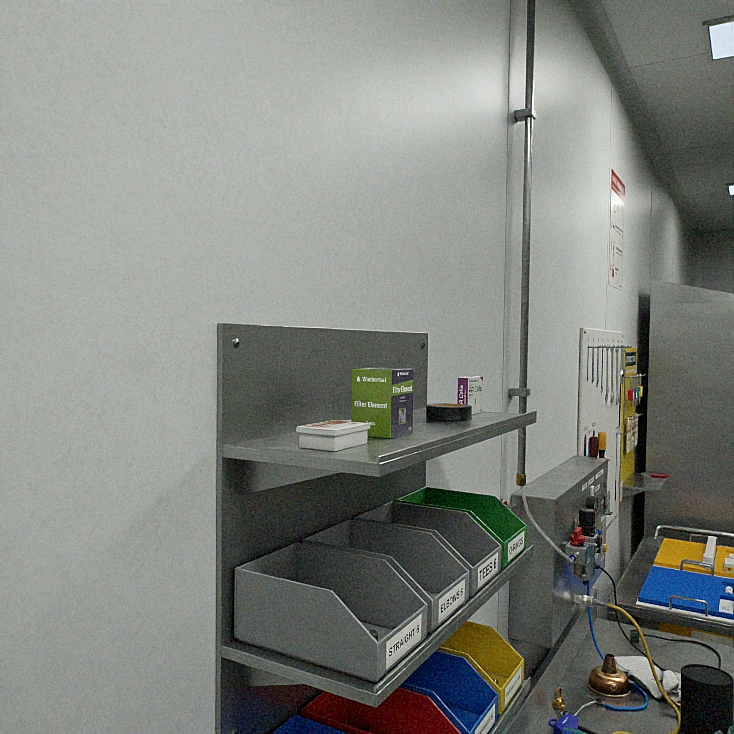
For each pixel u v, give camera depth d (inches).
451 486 46.55
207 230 24.99
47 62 19.16
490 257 52.10
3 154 18.12
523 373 56.57
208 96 24.82
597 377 84.64
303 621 24.42
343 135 33.02
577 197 77.14
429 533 31.22
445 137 43.87
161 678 23.66
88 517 20.82
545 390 67.44
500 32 52.56
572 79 73.39
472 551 35.00
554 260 69.00
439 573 31.00
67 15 19.67
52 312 19.54
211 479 25.57
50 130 19.31
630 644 71.93
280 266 28.92
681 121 114.89
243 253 26.79
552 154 67.09
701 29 81.63
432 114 42.00
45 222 19.26
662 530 117.87
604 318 93.64
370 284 35.80
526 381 56.67
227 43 25.62
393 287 38.12
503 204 54.42
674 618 79.18
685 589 86.14
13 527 18.69
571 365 77.03
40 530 19.41
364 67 34.58
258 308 27.71
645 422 134.93
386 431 27.86
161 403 23.28
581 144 78.11
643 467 134.32
